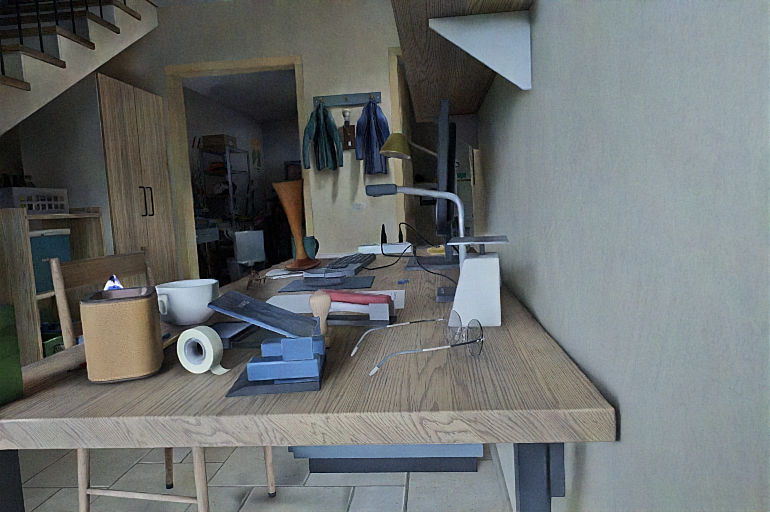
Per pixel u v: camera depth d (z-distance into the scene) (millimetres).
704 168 344
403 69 6053
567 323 729
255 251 6103
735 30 302
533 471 525
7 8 3499
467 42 896
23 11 3496
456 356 651
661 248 415
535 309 964
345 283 1304
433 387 547
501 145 1323
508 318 841
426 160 6129
